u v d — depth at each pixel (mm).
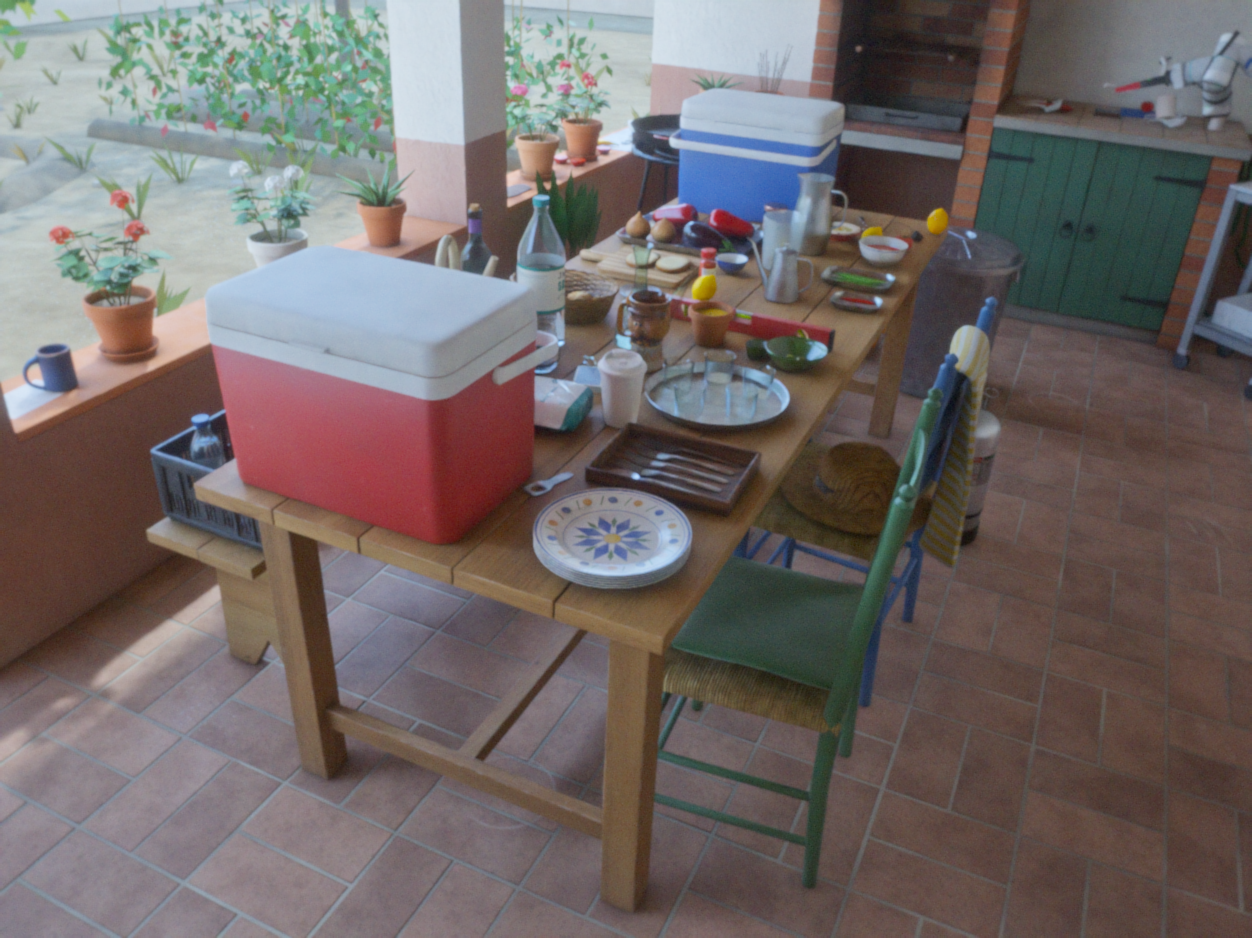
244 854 1985
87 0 13193
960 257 3614
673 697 2424
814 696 1803
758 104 3188
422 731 2296
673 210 3125
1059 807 2164
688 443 1920
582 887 1952
